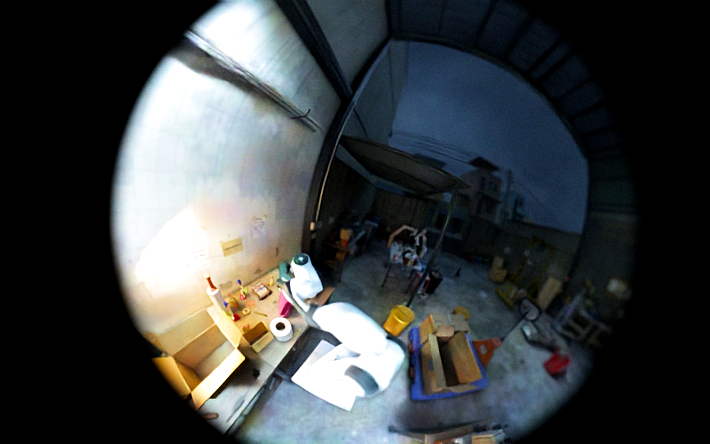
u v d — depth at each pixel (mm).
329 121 1249
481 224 5720
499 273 3332
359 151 2122
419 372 649
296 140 928
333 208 2315
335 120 1294
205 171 248
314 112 945
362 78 1147
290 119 730
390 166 2374
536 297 1715
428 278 2499
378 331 225
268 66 241
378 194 6389
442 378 393
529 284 2311
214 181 327
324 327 242
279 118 622
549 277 1500
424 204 6118
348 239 2544
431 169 1428
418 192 3980
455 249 6040
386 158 1935
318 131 1164
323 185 1483
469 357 517
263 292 687
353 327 225
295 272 418
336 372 204
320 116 1060
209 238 335
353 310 283
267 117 517
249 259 711
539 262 2198
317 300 947
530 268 2567
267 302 644
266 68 242
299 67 438
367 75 1165
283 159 879
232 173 445
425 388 423
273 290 797
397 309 1497
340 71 752
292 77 463
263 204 813
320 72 647
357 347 186
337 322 239
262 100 394
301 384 194
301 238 1537
